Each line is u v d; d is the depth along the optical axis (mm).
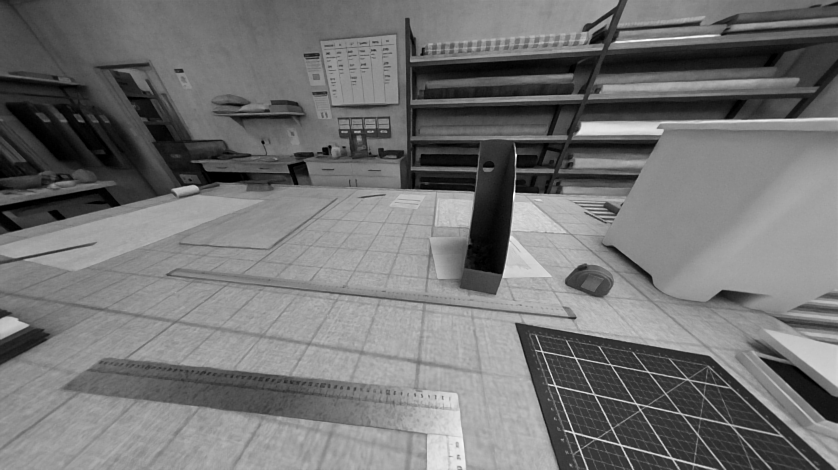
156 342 335
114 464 213
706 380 274
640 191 492
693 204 380
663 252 426
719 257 345
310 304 404
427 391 267
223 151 2870
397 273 487
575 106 2066
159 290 444
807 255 309
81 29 2418
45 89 2631
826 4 1504
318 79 2302
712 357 304
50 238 666
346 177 2430
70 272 504
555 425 234
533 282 454
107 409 255
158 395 266
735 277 354
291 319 373
